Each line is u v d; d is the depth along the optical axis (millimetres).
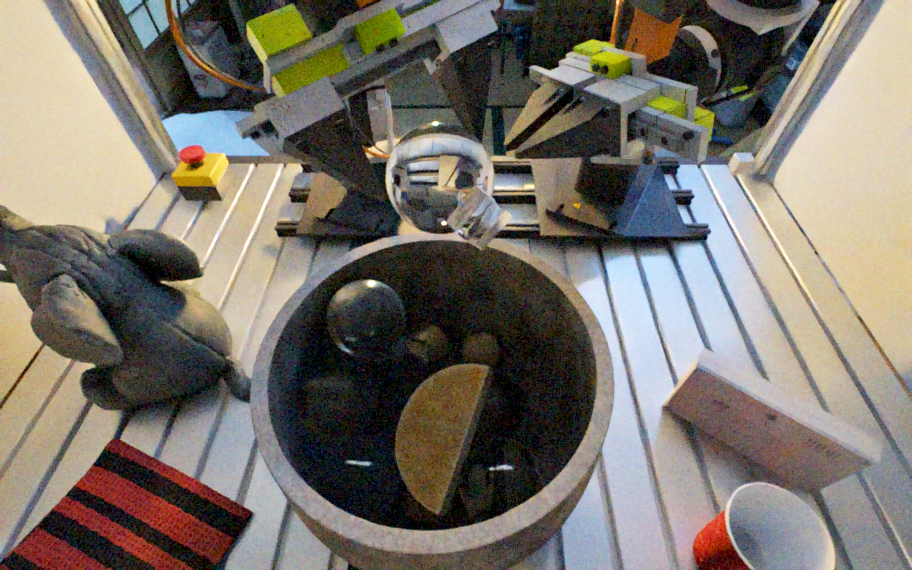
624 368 595
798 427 434
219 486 496
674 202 743
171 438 531
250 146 2259
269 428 349
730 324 621
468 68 317
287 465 331
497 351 537
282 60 264
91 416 550
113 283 453
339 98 278
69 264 431
